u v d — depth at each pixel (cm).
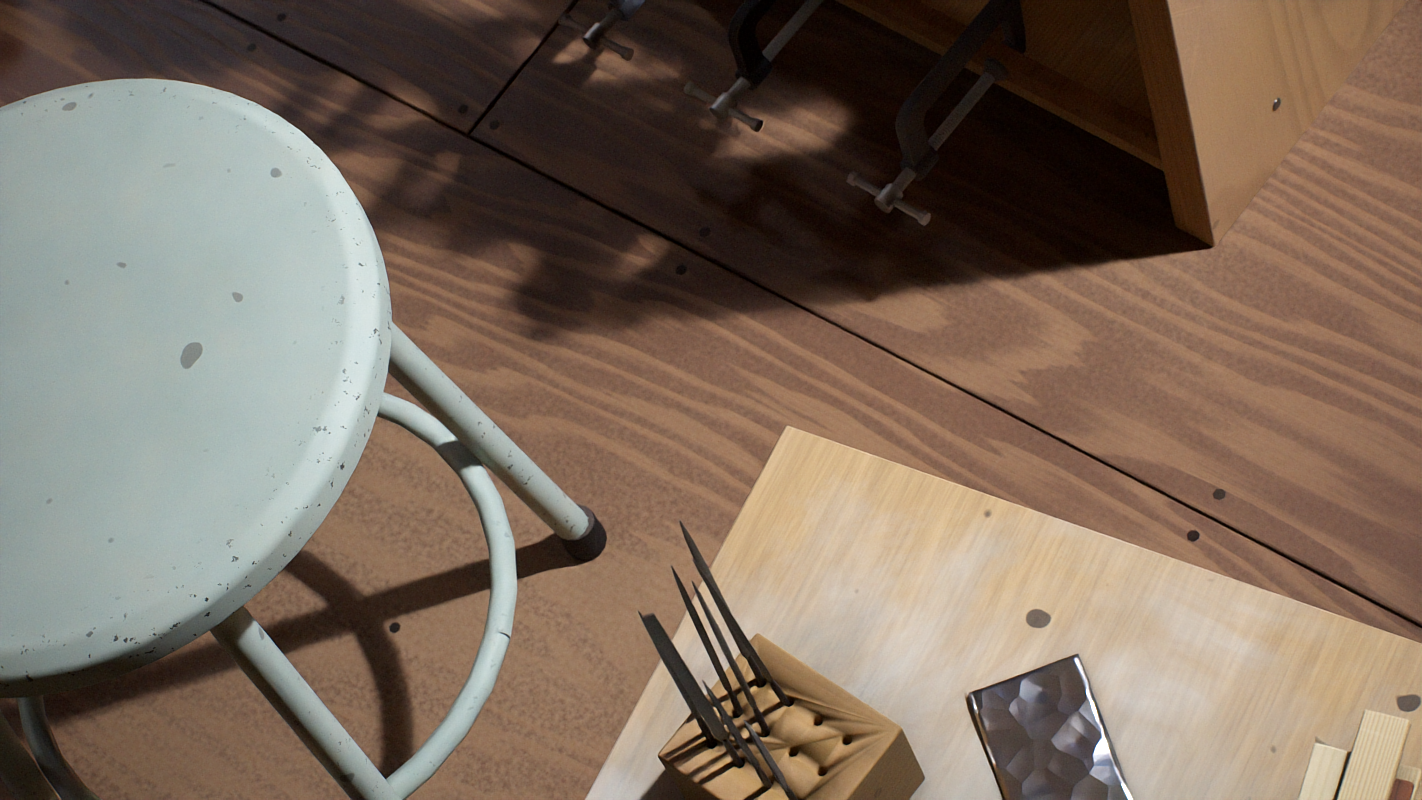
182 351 155.2
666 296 205.5
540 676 193.5
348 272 155.0
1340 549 184.2
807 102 210.5
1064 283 198.3
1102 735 132.2
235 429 151.9
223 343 154.8
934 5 203.2
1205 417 190.9
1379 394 188.7
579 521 193.6
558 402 203.4
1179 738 131.4
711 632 139.6
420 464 203.7
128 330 156.8
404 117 218.7
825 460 142.6
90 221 161.0
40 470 153.8
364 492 203.7
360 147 218.3
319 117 220.7
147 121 163.4
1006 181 203.3
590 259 208.5
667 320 204.5
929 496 140.3
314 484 149.8
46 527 151.9
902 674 136.2
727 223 207.2
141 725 199.0
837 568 139.7
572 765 189.8
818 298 202.4
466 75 219.2
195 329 155.7
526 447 202.3
